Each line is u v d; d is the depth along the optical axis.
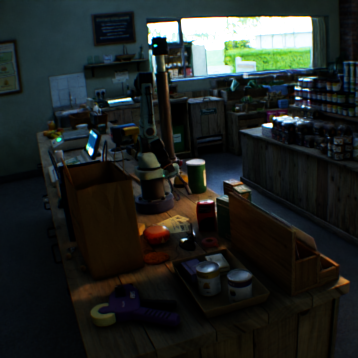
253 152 4.672
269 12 6.745
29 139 5.718
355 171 3.158
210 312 1.060
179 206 1.856
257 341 1.125
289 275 1.131
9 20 5.130
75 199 1.239
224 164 5.821
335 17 7.320
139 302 1.109
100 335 1.023
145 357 0.959
